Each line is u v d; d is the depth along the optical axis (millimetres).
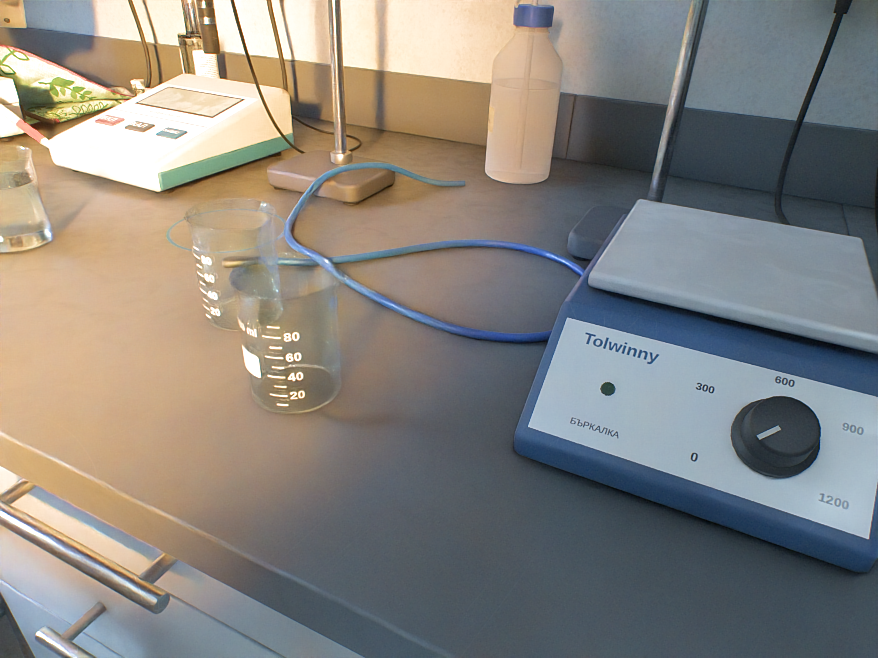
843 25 592
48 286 430
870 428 252
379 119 843
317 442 303
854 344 268
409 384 347
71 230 515
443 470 290
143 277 447
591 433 277
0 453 311
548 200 624
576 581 241
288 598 245
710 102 671
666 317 297
